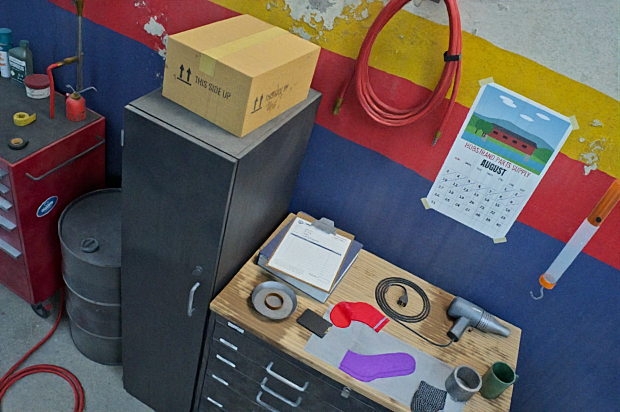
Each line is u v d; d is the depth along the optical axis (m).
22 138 1.831
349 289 1.720
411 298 1.764
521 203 1.591
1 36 2.024
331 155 1.803
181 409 2.015
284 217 1.947
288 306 1.575
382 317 1.653
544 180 1.522
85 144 2.072
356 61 1.533
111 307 2.022
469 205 1.673
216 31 1.360
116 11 1.876
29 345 2.243
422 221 1.783
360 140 1.725
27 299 2.234
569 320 1.729
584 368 1.803
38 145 1.853
